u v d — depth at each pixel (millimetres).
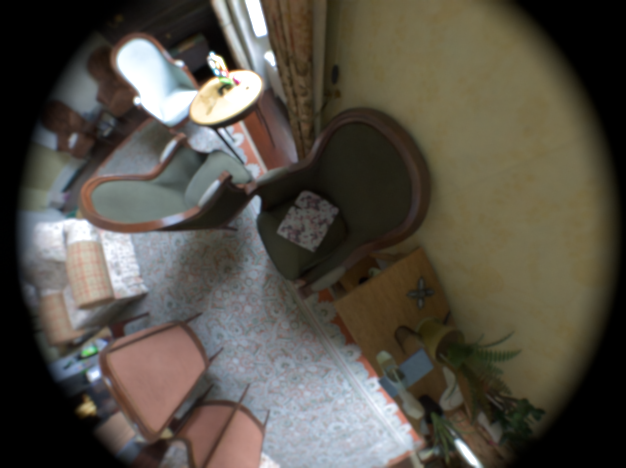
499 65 100
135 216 458
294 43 264
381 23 183
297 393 1089
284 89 509
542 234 144
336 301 482
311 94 430
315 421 1044
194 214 620
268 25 272
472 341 412
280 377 1110
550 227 130
